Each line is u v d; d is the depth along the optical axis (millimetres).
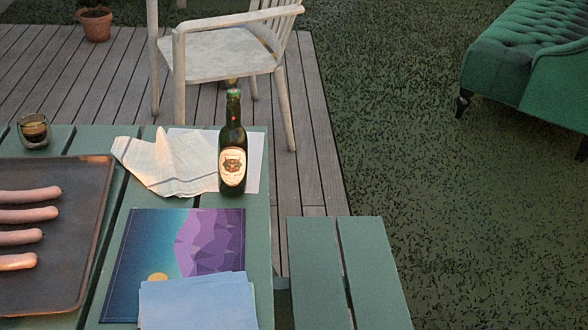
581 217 2145
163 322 778
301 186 2217
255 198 1041
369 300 1215
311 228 1397
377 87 2956
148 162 1100
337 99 2817
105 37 3244
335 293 1226
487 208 2162
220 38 2383
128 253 904
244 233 957
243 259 906
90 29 3173
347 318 1171
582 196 2256
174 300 809
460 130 2635
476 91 2563
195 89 2837
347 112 2722
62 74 2900
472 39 3577
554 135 2641
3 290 831
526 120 2746
